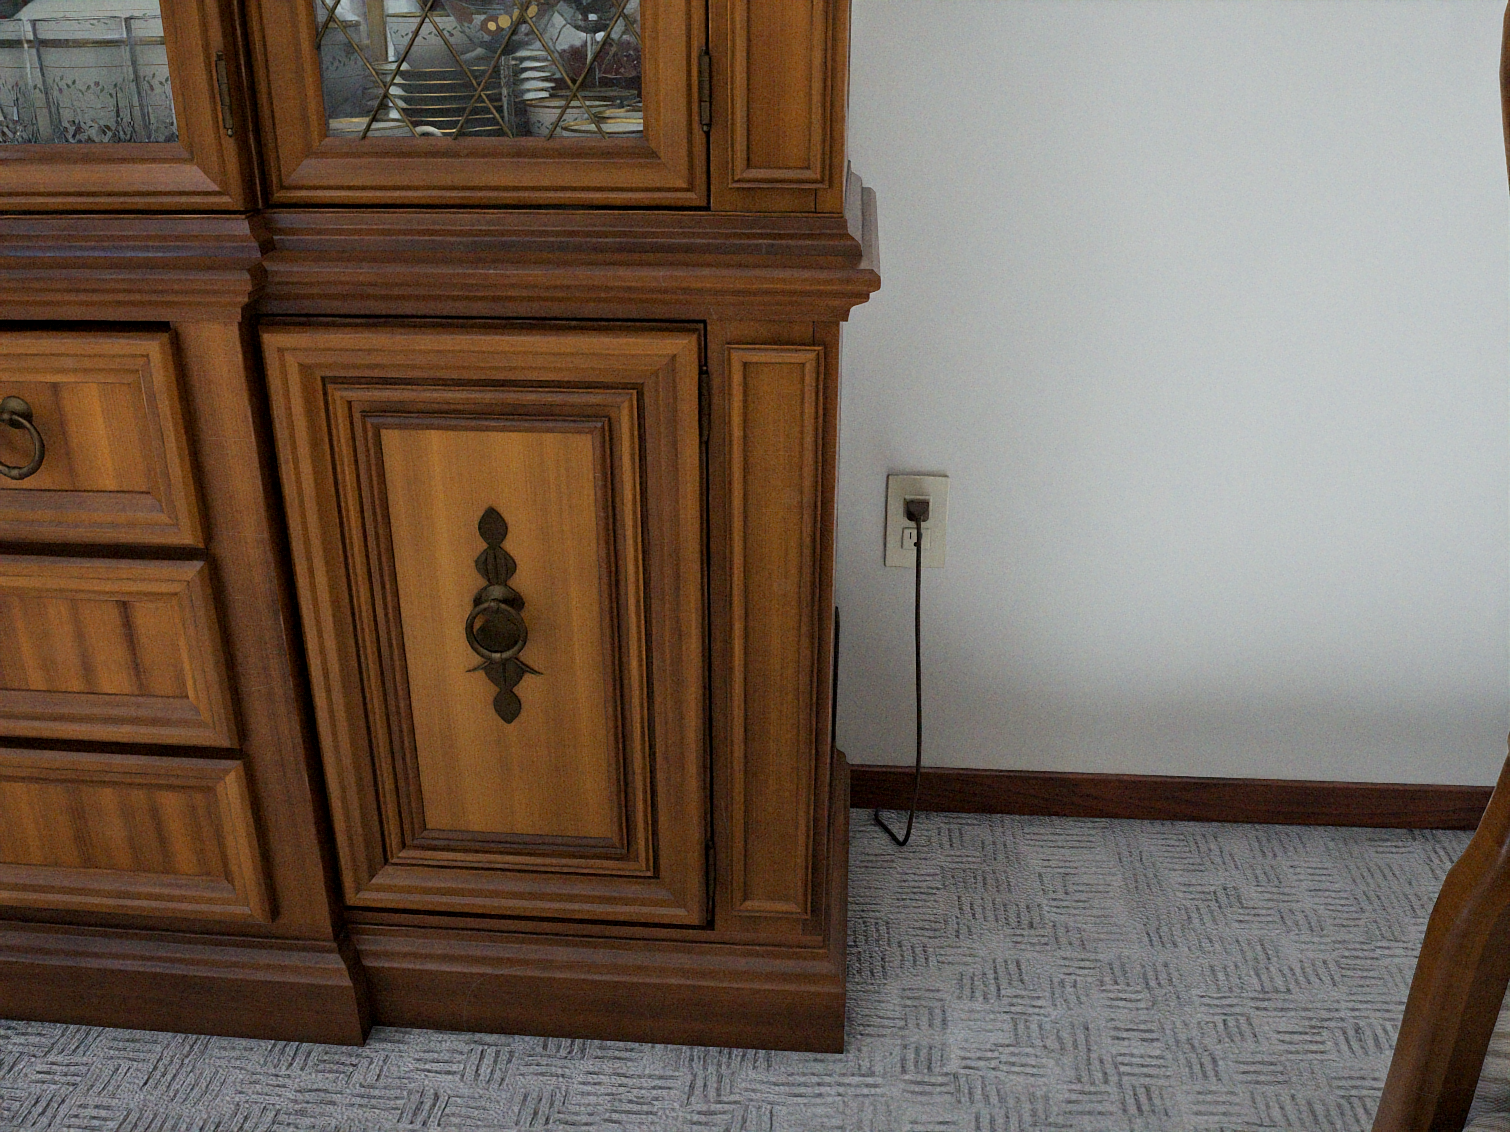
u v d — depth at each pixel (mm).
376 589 1190
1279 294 1435
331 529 1163
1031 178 1407
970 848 1646
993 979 1432
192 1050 1329
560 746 1238
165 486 1116
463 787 1265
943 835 1670
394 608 1190
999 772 1687
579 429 1109
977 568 1589
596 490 1131
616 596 1171
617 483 1132
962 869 1607
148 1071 1302
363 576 1179
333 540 1167
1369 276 1420
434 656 1210
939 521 1563
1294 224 1405
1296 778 1671
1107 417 1504
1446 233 1396
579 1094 1284
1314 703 1627
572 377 1093
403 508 1154
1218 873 1597
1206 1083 1294
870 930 1506
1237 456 1511
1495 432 1477
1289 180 1387
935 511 1558
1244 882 1581
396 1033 1356
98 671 1209
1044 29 1347
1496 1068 655
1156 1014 1381
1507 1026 645
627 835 1273
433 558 1171
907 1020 1376
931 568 1593
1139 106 1370
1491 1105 663
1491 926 625
